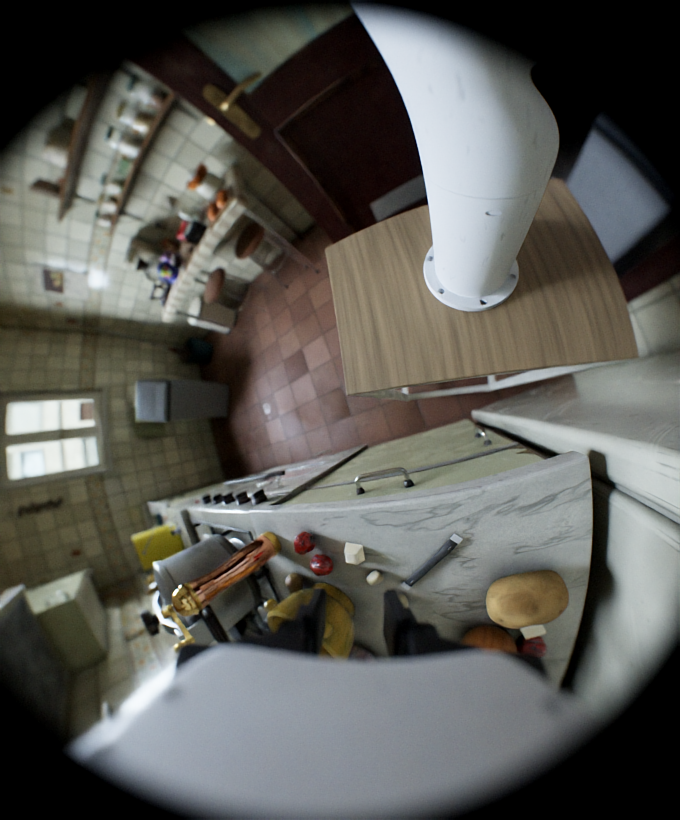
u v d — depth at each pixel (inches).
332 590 10.08
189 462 70.91
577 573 3.57
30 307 22.79
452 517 6.84
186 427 74.24
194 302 56.02
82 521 33.79
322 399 50.34
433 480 11.24
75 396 41.23
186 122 11.65
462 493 6.65
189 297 58.20
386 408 41.53
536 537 4.87
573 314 4.81
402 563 8.07
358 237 10.20
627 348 3.34
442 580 6.98
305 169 16.34
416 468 14.84
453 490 7.10
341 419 47.82
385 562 8.55
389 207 24.69
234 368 71.13
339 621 7.75
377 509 8.67
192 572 11.56
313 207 22.81
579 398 8.68
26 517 20.46
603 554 3.23
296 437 56.18
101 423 47.69
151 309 54.38
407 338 9.51
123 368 56.88
